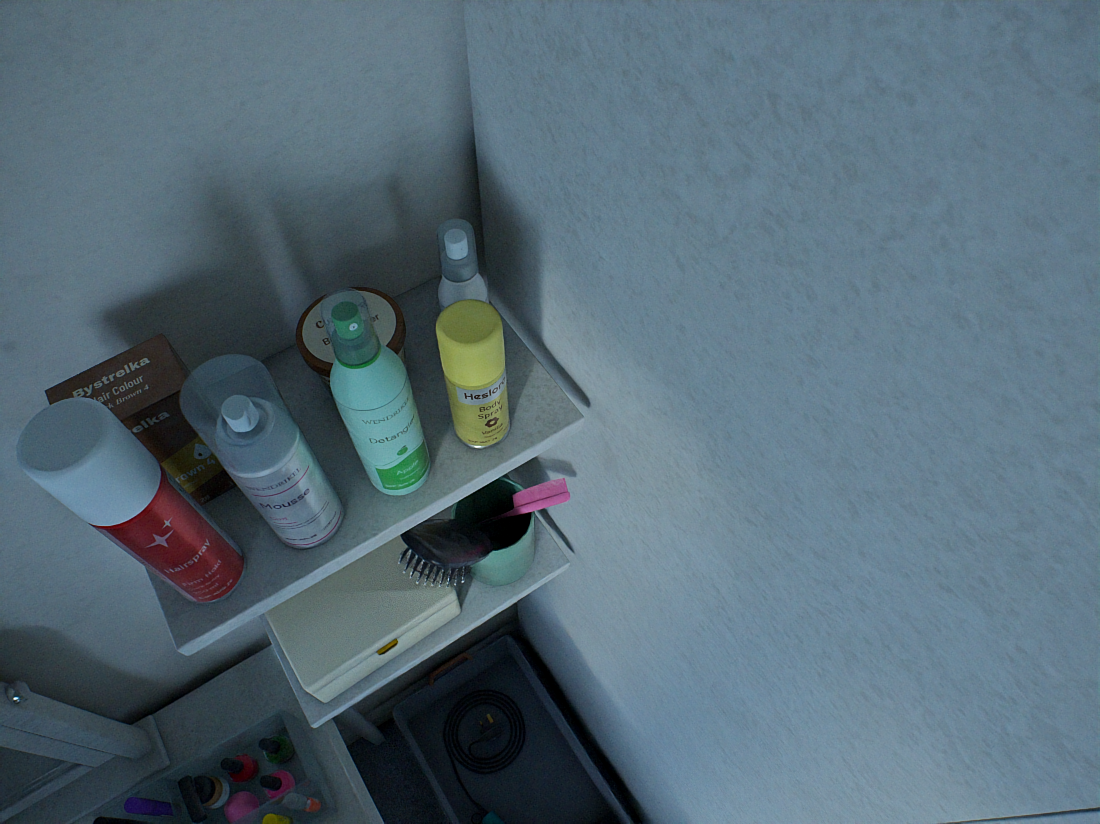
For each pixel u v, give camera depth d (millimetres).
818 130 261
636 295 440
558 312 558
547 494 732
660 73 321
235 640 950
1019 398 241
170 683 934
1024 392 238
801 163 276
